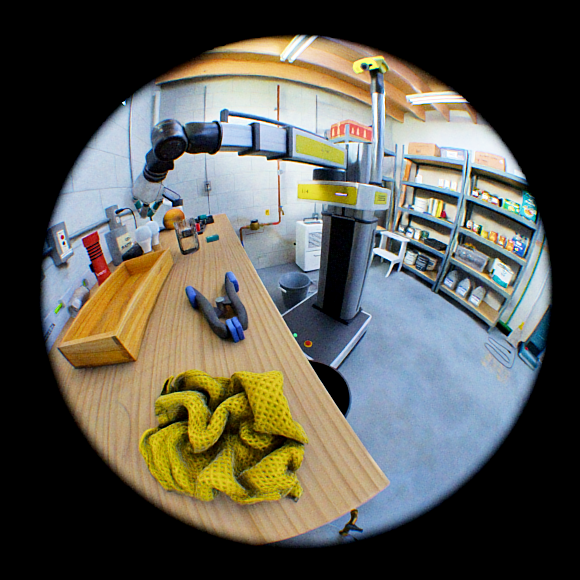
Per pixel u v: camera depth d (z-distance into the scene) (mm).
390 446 628
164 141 175
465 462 374
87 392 96
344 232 844
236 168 1528
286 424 95
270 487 66
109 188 442
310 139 409
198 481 59
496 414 514
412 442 613
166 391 130
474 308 1335
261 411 100
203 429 94
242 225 1910
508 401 532
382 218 2748
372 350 1208
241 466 87
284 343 203
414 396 855
